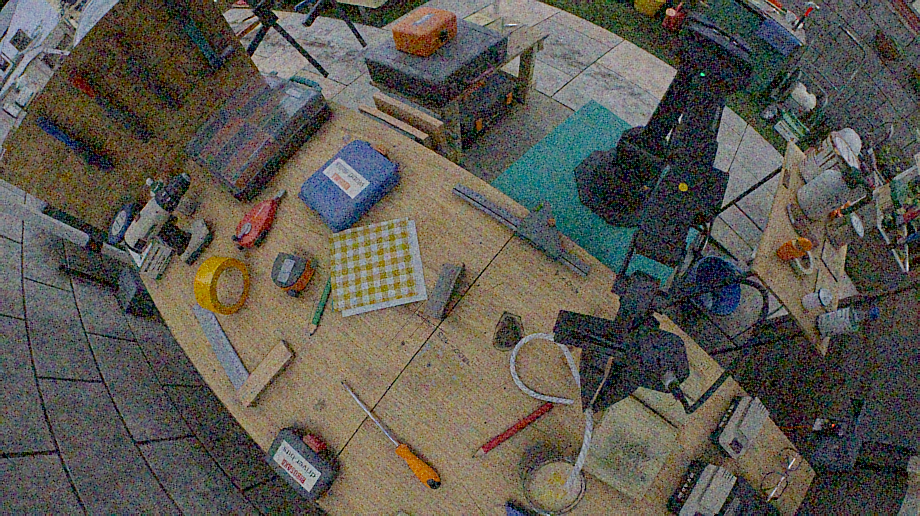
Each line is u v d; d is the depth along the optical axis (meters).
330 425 0.546
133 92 0.352
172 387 0.779
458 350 0.562
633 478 0.511
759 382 1.234
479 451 0.534
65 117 0.218
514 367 0.550
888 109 0.819
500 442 0.536
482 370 0.558
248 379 0.541
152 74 0.364
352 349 0.563
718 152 1.582
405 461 0.539
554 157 0.683
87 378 0.459
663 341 0.246
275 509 0.751
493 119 1.521
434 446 0.542
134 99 0.368
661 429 0.521
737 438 0.493
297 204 0.603
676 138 0.266
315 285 0.579
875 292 0.692
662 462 0.515
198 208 0.610
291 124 0.562
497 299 0.573
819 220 0.757
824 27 0.773
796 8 0.864
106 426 0.440
